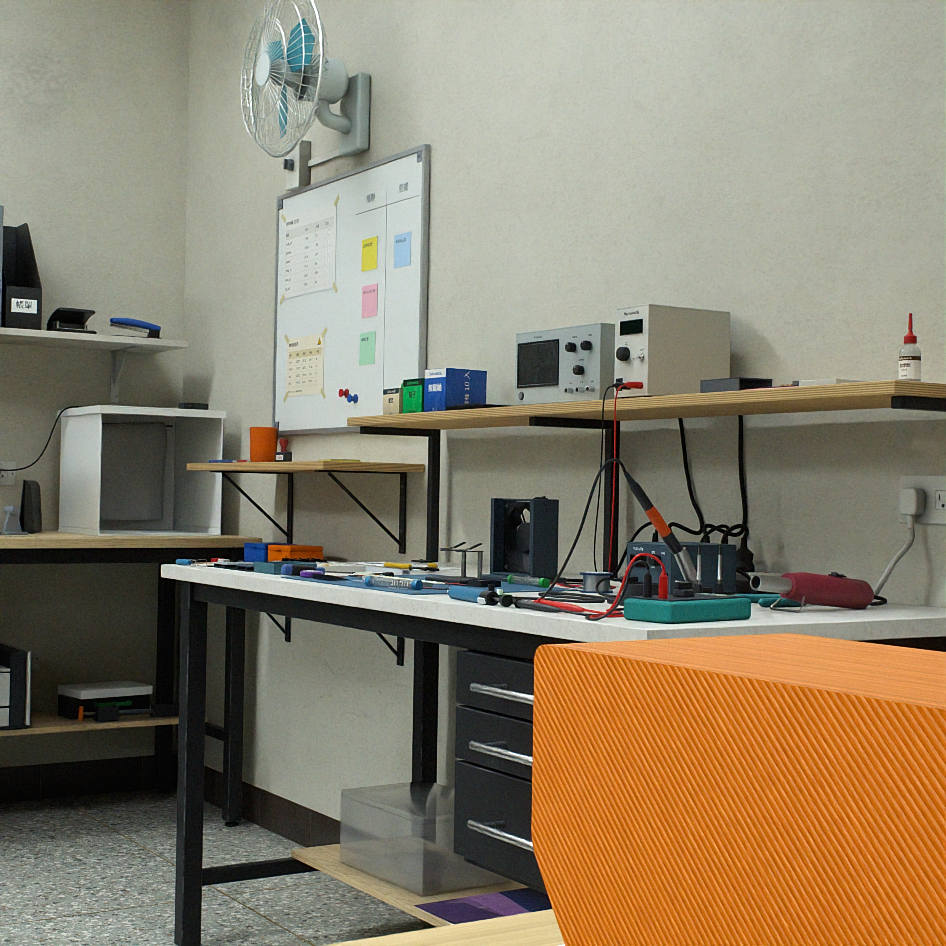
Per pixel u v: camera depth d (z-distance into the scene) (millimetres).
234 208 4284
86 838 3878
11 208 4309
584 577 2339
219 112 4389
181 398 4577
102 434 4293
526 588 2381
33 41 4344
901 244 2235
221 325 4342
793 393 2083
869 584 2272
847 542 2311
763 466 2468
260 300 4123
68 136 4397
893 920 68
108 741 4454
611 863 86
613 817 85
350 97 3633
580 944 88
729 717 78
